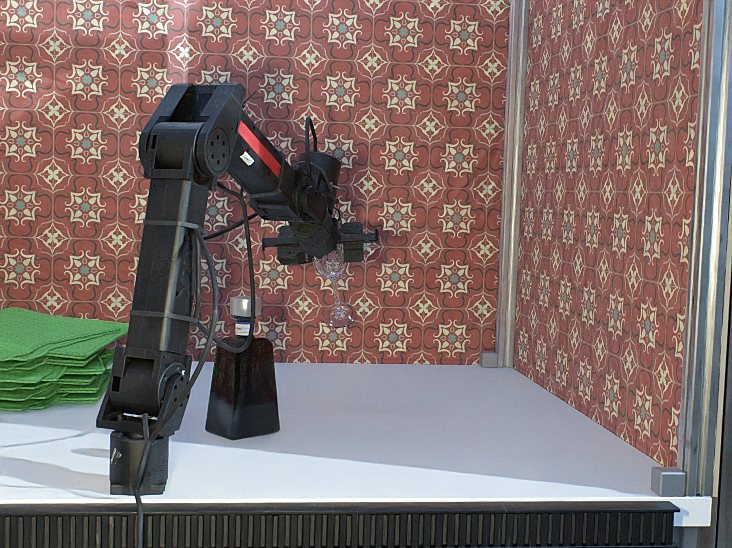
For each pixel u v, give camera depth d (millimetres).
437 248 1962
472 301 1979
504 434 1418
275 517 1062
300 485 1141
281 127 1909
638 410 1361
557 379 1702
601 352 1502
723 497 2271
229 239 1913
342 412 1524
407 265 1958
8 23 1836
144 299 1115
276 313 1935
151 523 1047
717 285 1130
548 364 1752
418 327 1970
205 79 1885
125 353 1108
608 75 1501
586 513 1104
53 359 1512
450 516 1082
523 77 1927
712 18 1110
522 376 1879
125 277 1895
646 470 1254
